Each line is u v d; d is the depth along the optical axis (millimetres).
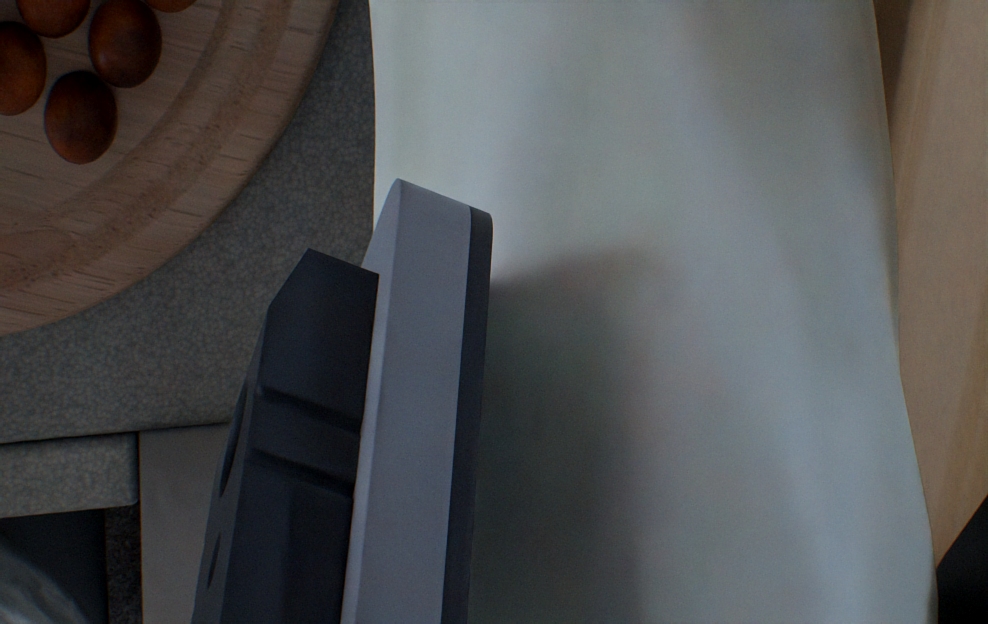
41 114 452
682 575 124
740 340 129
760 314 130
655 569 124
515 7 141
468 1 144
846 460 130
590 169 136
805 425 129
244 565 108
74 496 522
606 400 129
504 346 134
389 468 111
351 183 498
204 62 457
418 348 117
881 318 138
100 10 439
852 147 142
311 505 112
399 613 105
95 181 463
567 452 130
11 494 517
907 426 138
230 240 498
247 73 462
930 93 359
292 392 116
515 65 139
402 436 112
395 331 117
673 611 123
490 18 142
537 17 140
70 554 1297
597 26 140
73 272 473
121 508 1657
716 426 126
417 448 112
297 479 113
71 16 430
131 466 523
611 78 138
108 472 521
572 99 138
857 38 147
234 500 112
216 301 505
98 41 436
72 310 478
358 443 116
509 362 134
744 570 125
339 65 482
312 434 115
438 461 112
